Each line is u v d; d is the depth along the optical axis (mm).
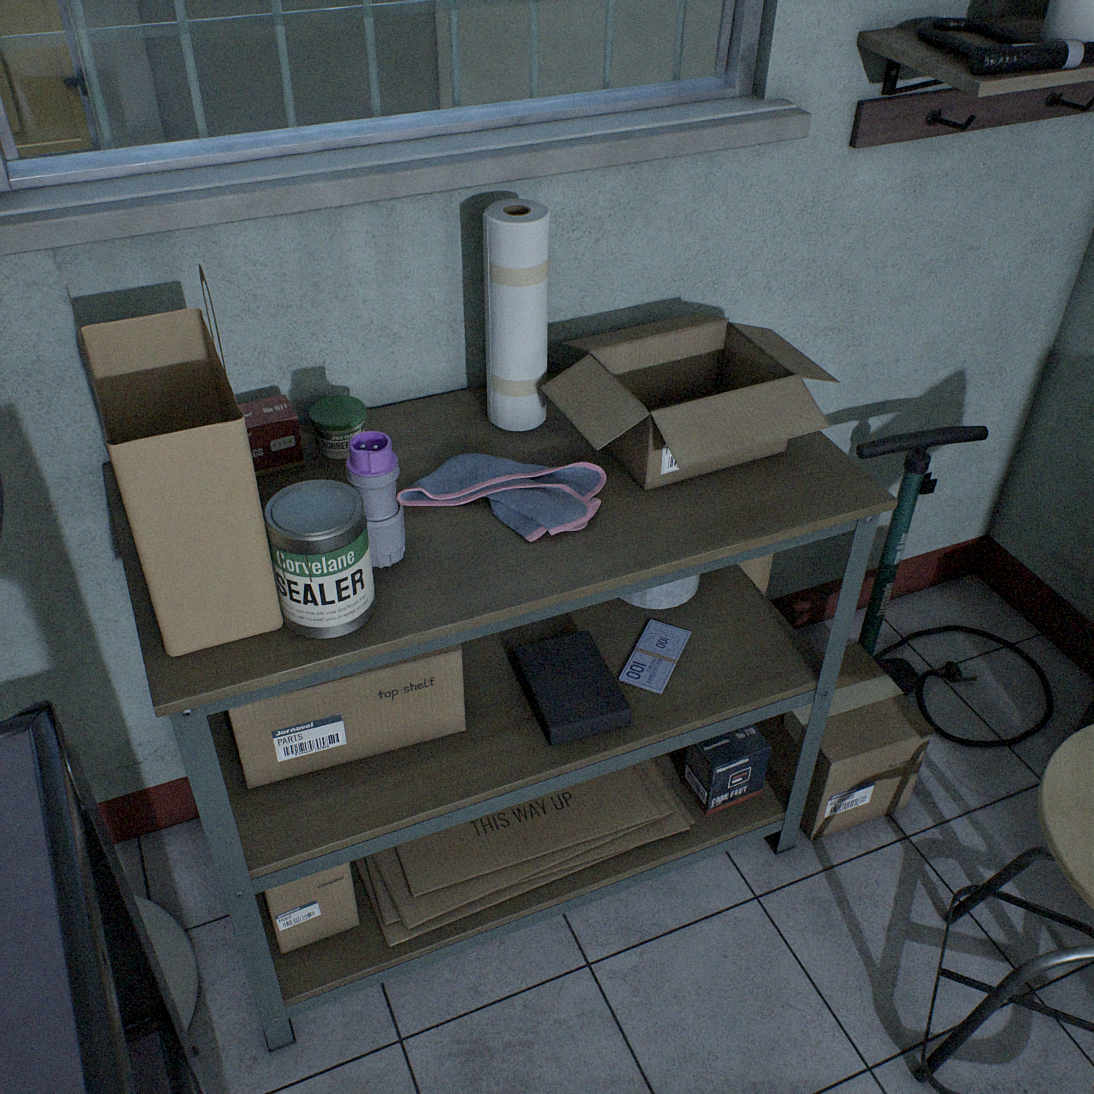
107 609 1582
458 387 1599
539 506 1341
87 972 559
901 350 1931
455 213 1436
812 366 1468
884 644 2270
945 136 1688
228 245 1340
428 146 1364
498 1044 1608
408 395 1573
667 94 1501
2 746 678
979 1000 1672
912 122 1627
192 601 1131
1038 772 2015
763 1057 1599
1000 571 2374
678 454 1309
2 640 1543
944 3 1547
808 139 1590
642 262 1600
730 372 1547
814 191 1649
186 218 1240
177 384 1244
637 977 1692
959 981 1645
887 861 1862
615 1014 1646
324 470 1432
